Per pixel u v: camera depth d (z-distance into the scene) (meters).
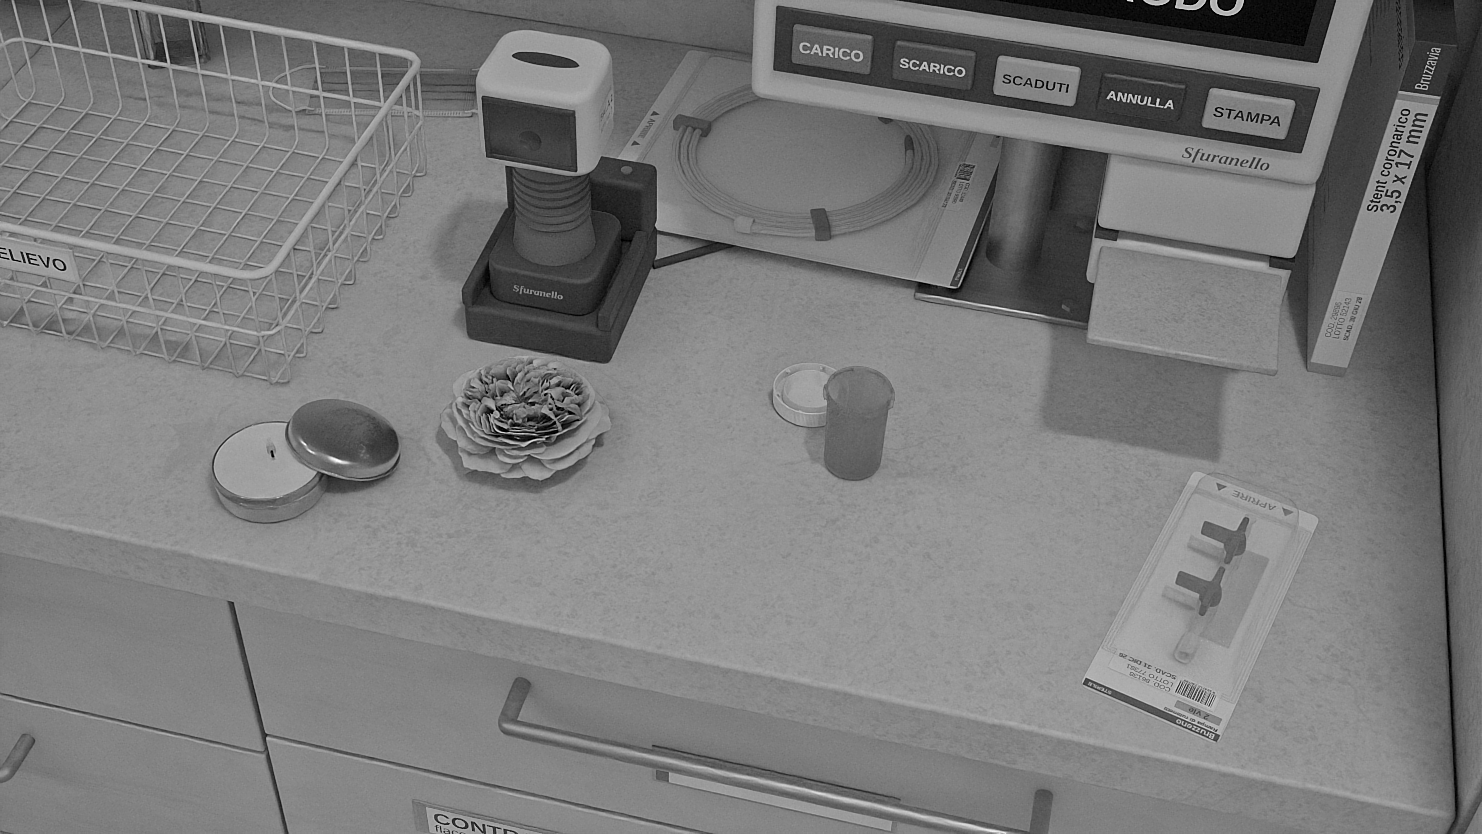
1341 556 1.112
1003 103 1.089
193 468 1.141
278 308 1.151
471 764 1.214
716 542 1.108
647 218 1.247
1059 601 1.081
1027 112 1.092
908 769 1.105
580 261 1.200
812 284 1.283
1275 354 1.078
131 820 1.374
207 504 1.120
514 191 1.178
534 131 1.113
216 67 1.457
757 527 1.117
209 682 1.224
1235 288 1.120
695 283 1.281
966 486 1.146
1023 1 1.042
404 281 1.275
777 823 1.176
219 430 1.166
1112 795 1.075
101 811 1.376
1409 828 0.994
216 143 1.384
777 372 1.217
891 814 1.074
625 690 1.120
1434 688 1.042
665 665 1.054
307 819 1.310
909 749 1.092
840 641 1.055
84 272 1.273
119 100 1.401
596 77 1.110
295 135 1.394
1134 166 1.104
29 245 1.151
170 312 1.240
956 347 1.239
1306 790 0.993
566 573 1.087
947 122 1.111
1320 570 1.103
